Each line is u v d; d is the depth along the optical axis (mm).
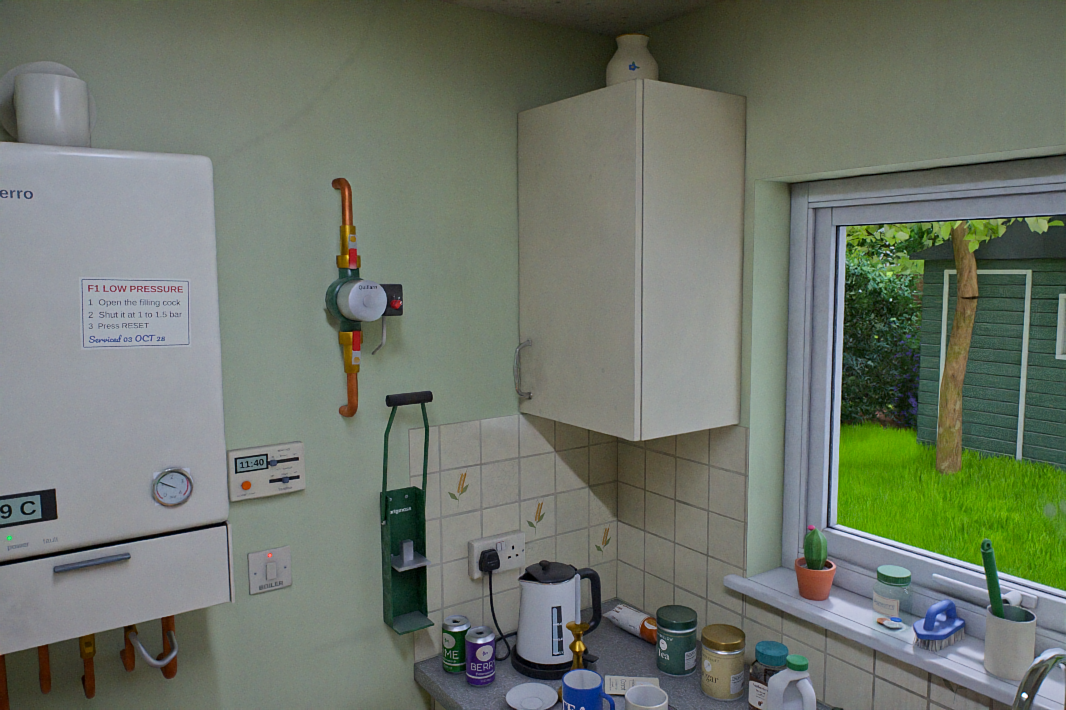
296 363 1621
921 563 1598
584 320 1712
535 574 1796
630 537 2125
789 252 1799
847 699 1602
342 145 1640
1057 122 1225
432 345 1798
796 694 1471
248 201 1541
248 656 1611
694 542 1930
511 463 1948
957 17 1339
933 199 1525
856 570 1706
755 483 1794
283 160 1573
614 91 1585
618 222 1601
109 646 1460
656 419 1634
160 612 1225
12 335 1086
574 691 1538
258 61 1530
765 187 1734
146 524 1204
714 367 1722
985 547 1337
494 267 1876
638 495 2088
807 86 1589
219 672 1580
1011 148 1283
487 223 1856
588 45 1983
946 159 1393
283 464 1595
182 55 1452
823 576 1658
